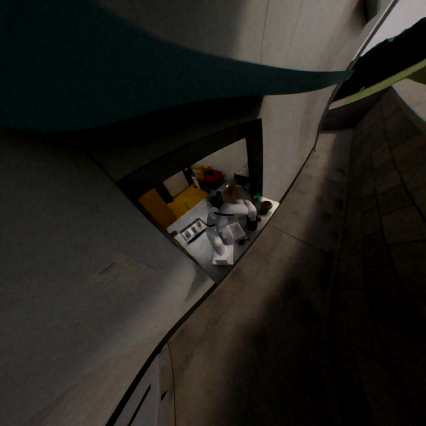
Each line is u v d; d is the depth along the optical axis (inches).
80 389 22.76
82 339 18.29
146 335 31.88
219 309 52.16
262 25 19.52
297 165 94.99
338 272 47.10
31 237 10.50
